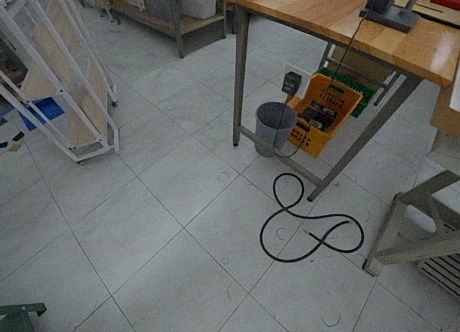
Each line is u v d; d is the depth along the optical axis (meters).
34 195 0.972
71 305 0.718
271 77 1.581
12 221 0.891
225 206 0.975
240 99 0.891
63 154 1.124
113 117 1.300
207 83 1.516
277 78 1.576
